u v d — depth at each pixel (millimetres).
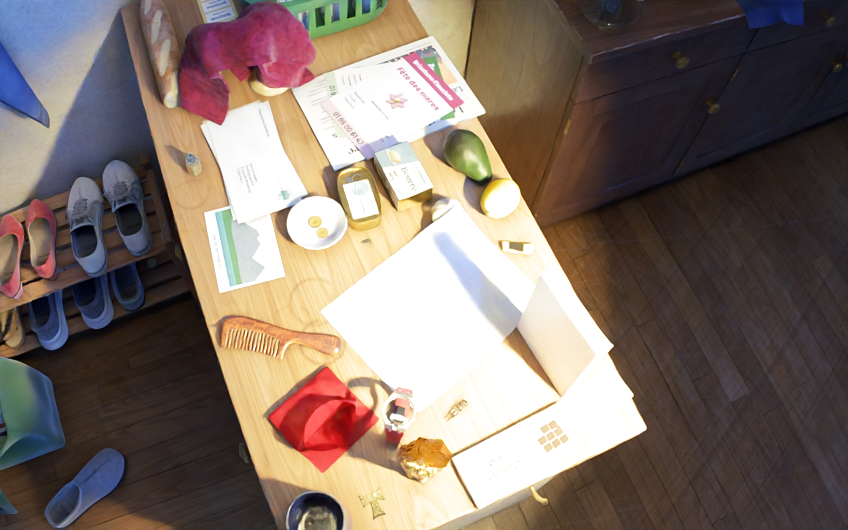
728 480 1835
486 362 1072
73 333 1808
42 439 1686
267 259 1129
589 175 1867
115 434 1819
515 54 1693
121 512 1728
